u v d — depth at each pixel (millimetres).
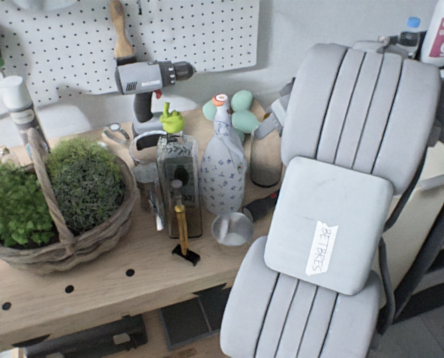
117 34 936
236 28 1047
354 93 265
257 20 1050
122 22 920
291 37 1146
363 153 269
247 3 1010
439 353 1552
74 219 762
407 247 1145
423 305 1519
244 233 862
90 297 775
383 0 1157
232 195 863
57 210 677
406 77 262
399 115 256
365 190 275
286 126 283
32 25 882
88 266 824
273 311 288
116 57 968
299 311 284
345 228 280
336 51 284
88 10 900
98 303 766
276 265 297
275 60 1182
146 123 1042
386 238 1067
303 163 287
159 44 1010
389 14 1197
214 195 861
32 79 964
